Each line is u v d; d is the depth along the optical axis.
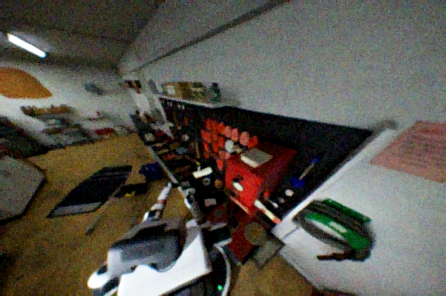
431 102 0.287
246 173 0.414
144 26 1.128
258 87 0.590
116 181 1.493
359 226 0.517
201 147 1.488
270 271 1.180
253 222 0.916
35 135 3.211
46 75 2.833
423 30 0.256
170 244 0.326
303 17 0.373
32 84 2.780
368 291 0.688
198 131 1.316
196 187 1.283
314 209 0.603
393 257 0.508
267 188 0.547
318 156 0.487
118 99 3.871
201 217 0.809
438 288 0.446
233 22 0.508
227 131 0.875
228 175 0.532
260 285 1.097
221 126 0.903
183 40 0.765
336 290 0.901
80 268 1.194
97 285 0.394
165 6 0.798
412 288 0.511
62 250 1.324
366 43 0.314
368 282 0.659
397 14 0.268
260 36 0.481
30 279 1.126
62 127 3.236
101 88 3.504
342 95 0.391
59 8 0.868
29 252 1.307
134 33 1.282
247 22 0.491
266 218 0.581
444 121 0.287
